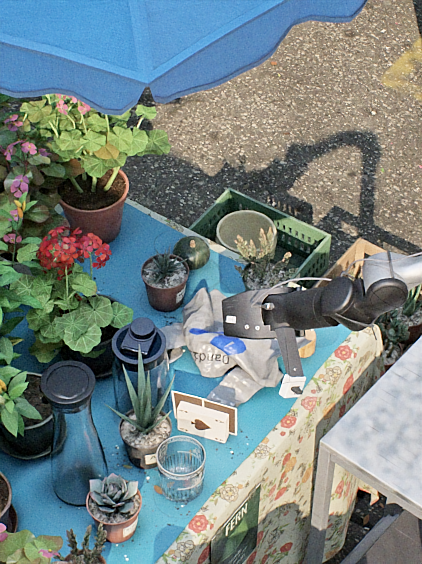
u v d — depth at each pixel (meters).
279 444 2.350
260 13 1.878
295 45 4.336
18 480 2.293
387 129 4.050
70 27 1.828
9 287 2.250
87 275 2.263
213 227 3.401
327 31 4.389
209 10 1.848
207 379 2.445
